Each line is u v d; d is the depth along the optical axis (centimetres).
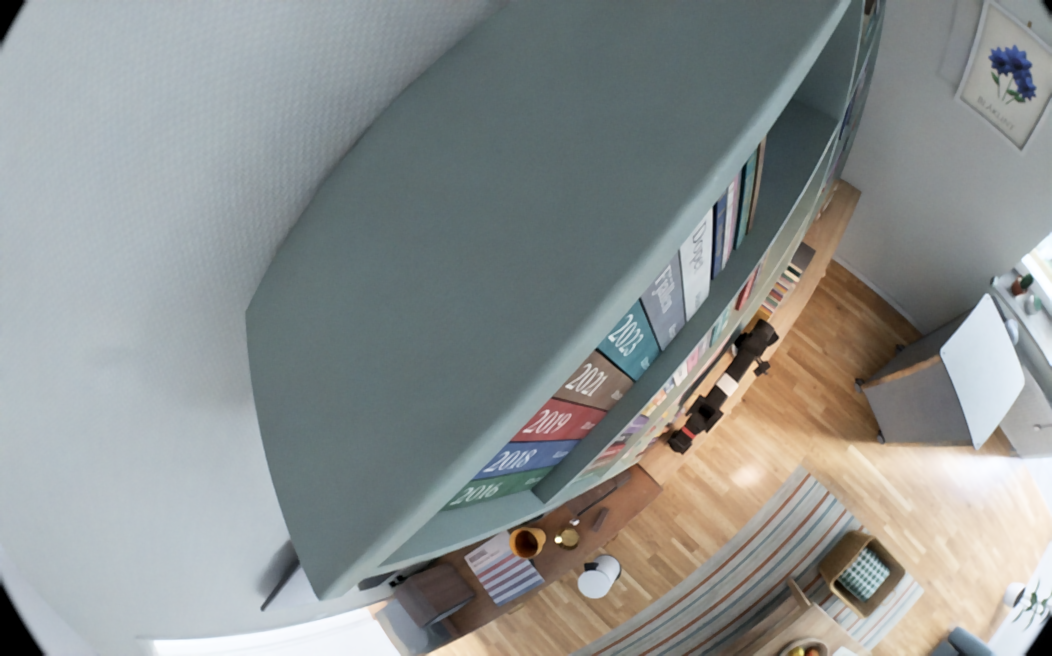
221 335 29.3
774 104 11.5
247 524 47.2
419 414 13.8
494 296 14.0
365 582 91.6
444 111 21.8
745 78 12.1
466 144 18.8
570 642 149.6
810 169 38.0
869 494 108.9
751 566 127.6
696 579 138.2
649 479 122.8
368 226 20.6
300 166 26.8
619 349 28.7
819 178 51.4
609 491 102.2
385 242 19.0
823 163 47.5
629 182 13.0
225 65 15.7
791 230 62.7
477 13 27.3
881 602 64.0
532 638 159.2
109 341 17.5
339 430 15.8
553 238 13.7
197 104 15.9
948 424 58.3
